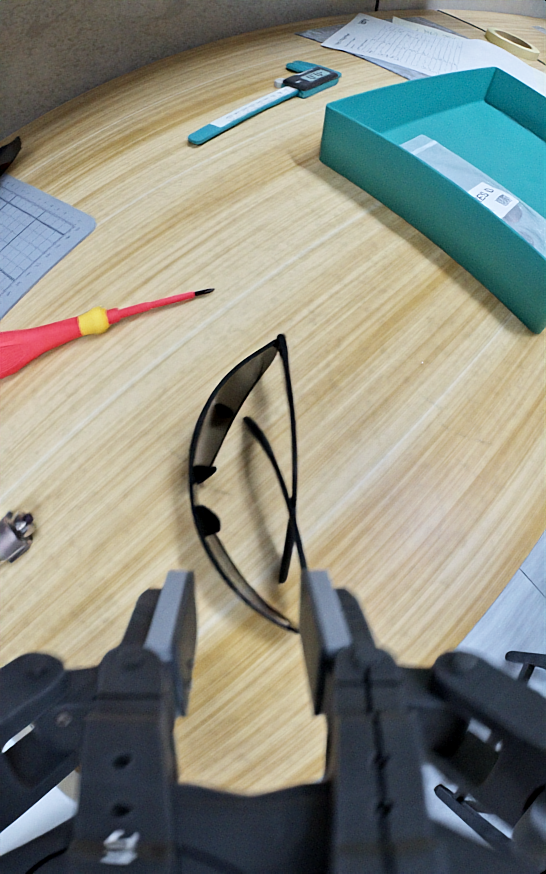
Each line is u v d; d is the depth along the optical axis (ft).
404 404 0.858
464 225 0.879
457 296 0.950
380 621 0.728
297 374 0.874
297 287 0.941
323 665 0.291
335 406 0.854
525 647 3.291
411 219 0.998
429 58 1.423
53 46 1.008
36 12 0.824
